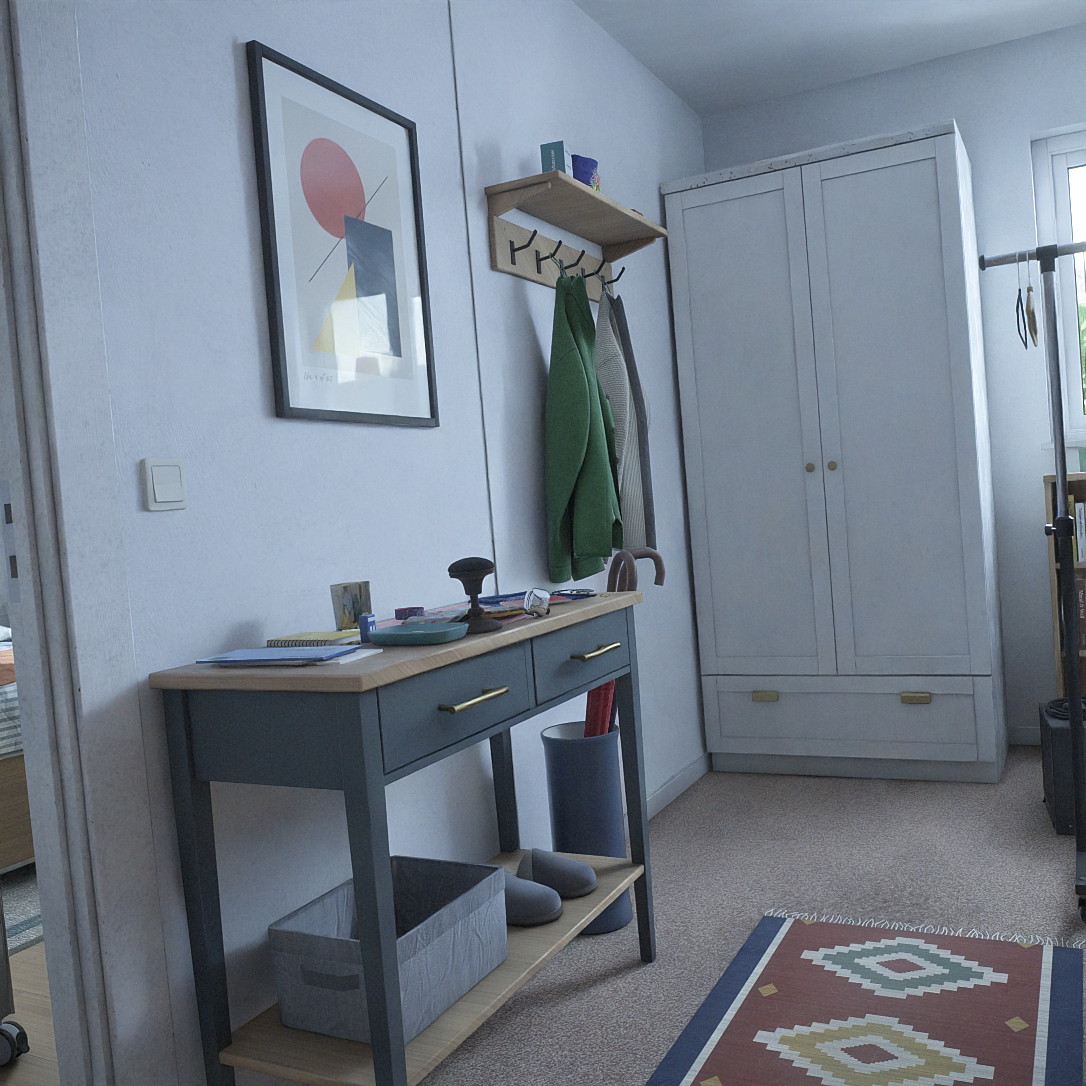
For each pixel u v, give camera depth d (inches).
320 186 77.45
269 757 58.16
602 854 94.69
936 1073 67.79
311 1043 61.77
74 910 57.28
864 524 133.70
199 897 60.98
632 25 128.54
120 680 58.93
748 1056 71.83
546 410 105.88
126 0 62.53
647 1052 73.85
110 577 58.71
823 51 140.79
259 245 71.88
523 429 104.64
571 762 94.32
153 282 63.36
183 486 64.19
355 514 79.81
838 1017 76.06
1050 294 92.54
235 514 68.50
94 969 56.92
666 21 128.16
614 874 85.82
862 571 134.24
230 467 68.33
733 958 87.64
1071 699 94.07
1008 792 126.04
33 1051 80.82
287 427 73.47
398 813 82.59
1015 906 93.13
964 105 144.86
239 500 68.90
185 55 66.61
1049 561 133.15
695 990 82.53
